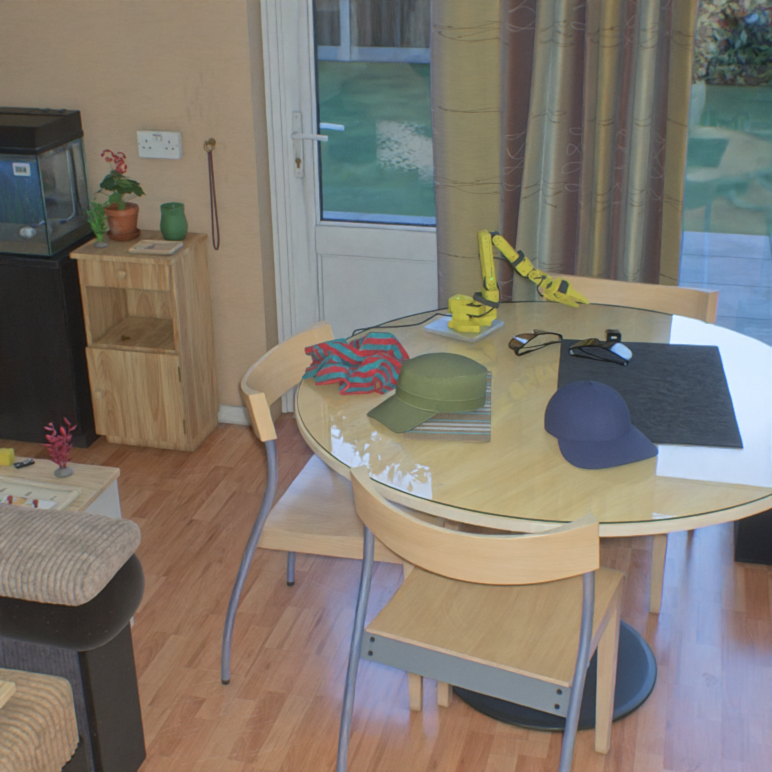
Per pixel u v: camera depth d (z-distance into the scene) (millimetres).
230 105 3813
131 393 3973
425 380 2466
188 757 2660
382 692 2863
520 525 2134
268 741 2706
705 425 2466
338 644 3045
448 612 2389
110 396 3999
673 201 3406
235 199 3940
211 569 3383
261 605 3212
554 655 2254
